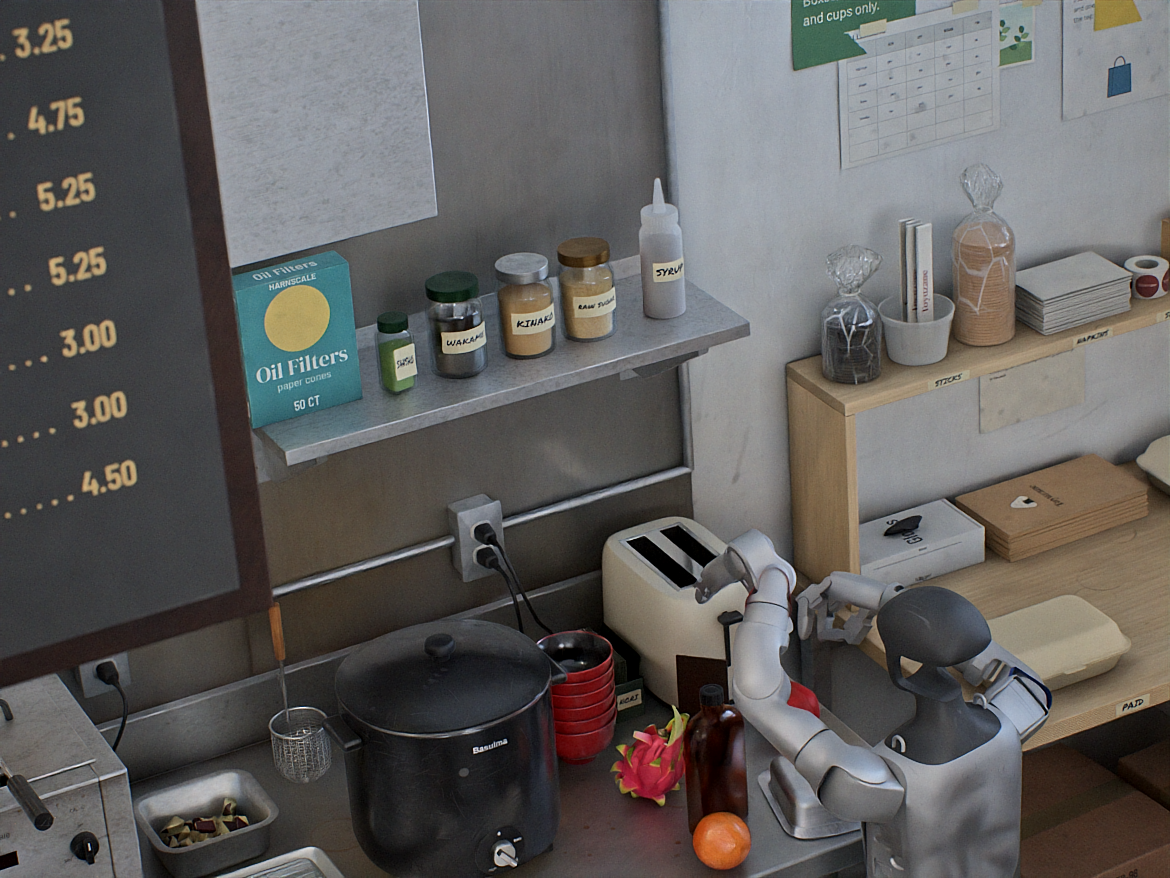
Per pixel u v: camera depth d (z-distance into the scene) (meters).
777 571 4.027
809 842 4.167
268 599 2.231
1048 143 4.762
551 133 4.335
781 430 4.734
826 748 3.910
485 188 4.320
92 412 2.107
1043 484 4.924
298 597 4.435
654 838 4.199
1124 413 5.049
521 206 4.358
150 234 2.076
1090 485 4.909
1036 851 4.770
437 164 4.269
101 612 2.170
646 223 4.297
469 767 4.030
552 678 4.164
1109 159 4.830
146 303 2.094
